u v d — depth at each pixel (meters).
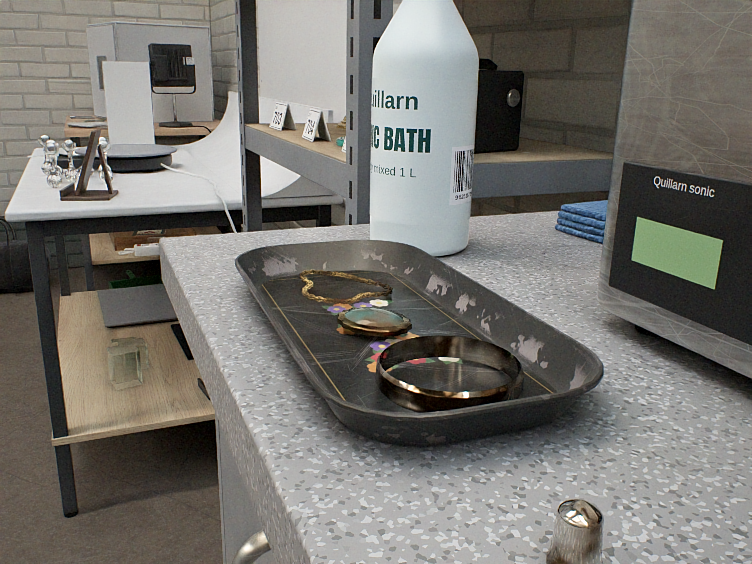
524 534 0.228
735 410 0.316
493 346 0.344
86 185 1.606
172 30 3.089
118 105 2.322
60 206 1.486
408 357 0.351
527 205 1.170
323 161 0.871
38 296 1.518
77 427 1.670
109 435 1.664
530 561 0.215
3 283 3.241
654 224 0.361
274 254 0.497
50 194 1.618
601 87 0.978
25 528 1.645
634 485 0.256
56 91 3.470
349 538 0.224
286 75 2.384
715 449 0.282
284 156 1.039
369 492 0.249
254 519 0.529
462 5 1.305
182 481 1.844
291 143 0.999
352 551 0.218
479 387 0.327
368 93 0.739
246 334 0.392
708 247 0.331
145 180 1.842
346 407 0.266
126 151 1.976
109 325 2.280
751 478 0.262
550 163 0.856
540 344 0.353
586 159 0.879
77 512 1.700
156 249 3.027
